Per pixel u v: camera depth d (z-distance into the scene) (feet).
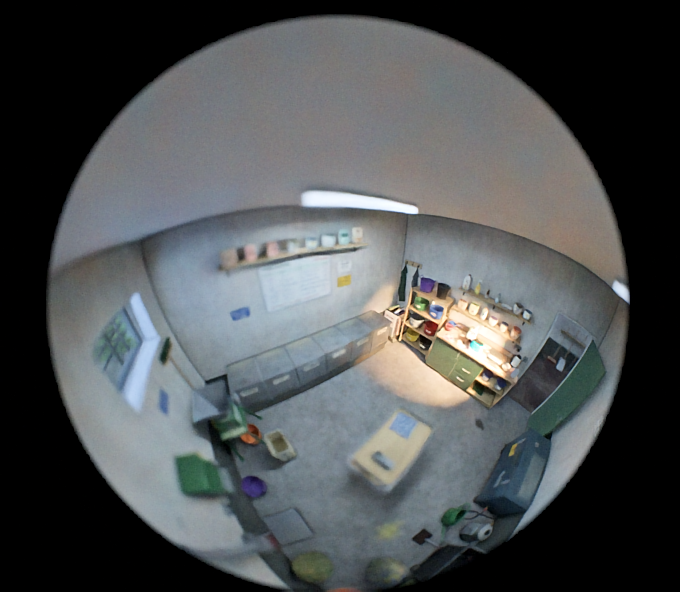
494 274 6.767
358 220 8.499
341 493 4.194
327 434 6.885
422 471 4.650
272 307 7.816
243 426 5.026
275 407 8.097
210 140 0.504
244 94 0.241
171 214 2.026
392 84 0.244
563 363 5.839
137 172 0.328
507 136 0.254
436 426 6.632
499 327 6.918
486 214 3.025
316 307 9.405
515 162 0.426
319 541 1.951
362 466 3.960
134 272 2.875
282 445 5.623
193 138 0.399
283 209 6.189
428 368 10.342
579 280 2.149
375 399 8.667
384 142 0.848
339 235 7.734
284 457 5.144
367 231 9.161
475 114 0.244
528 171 0.411
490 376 6.706
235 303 6.679
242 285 6.572
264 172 1.472
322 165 1.474
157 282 4.192
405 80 0.202
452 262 8.897
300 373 8.134
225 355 7.252
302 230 7.093
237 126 0.473
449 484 3.618
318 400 8.690
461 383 8.214
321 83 0.268
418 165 1.217
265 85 0.225
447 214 6.170
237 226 5.453
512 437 4.227
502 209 1.847
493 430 5.236
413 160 1.113
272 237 6.480
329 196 3.114
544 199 0.586
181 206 1.802
